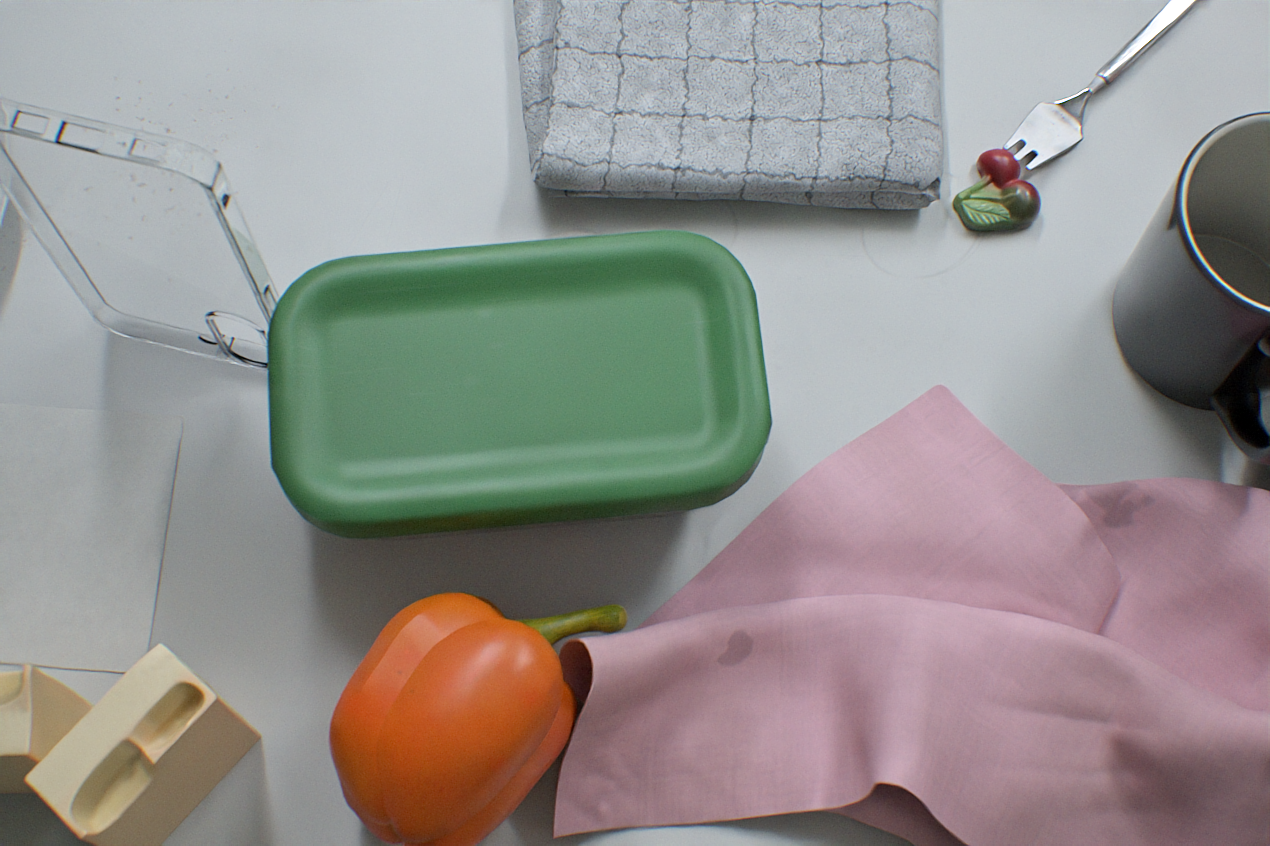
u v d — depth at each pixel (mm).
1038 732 610
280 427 591
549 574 646
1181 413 670
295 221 691
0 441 659
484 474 589
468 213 693
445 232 690
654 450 595
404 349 605
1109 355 677
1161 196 700
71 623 636
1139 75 718
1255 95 716
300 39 718
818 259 689
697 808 616
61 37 717
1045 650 613
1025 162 704
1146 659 636
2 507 650
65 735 589
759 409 596
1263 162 632
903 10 701
